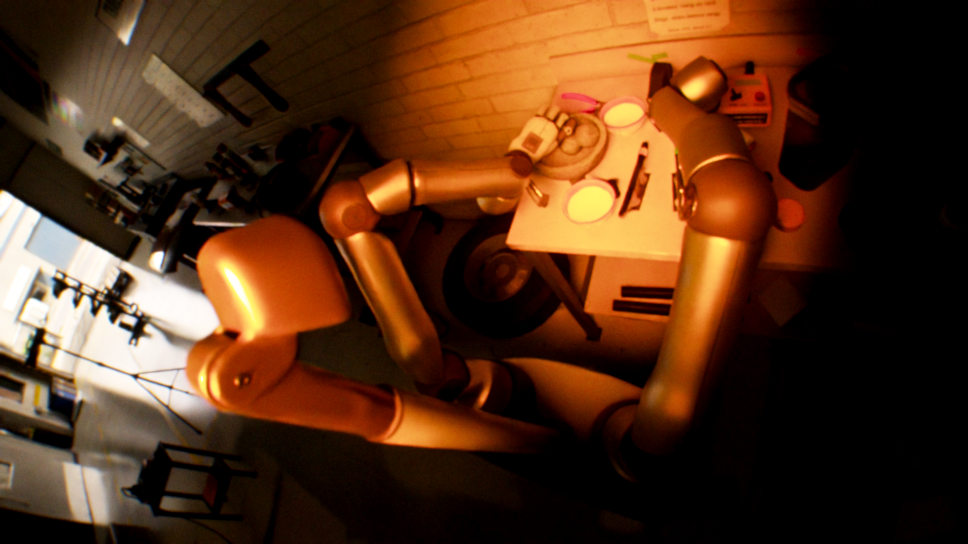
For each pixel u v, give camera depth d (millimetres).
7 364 4502
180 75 1657
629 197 764
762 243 327
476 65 1187
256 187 1906
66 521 2566
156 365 3550
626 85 1005
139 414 3277
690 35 850
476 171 591
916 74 528
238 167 2151
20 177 4718
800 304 1013
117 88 1963
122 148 3169
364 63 1309
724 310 349
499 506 1416
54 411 4554
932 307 984
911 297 851
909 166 544
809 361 1164
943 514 665
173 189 3415
